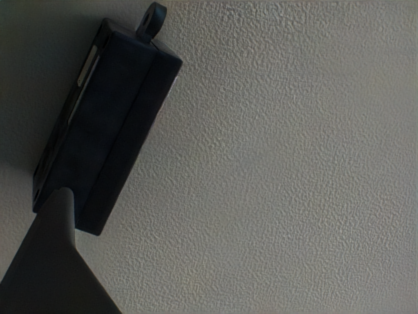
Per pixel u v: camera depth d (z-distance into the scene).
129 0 0.251
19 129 0.258
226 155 0.285
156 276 0.299
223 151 0.284
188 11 0.258
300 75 0.280
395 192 0.315
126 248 0.289
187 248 0.297
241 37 0.267
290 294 0.322
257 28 0.268
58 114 0.260
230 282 0.310
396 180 0.313
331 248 0.318
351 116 0.294
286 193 0.300
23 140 0.260
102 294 0.067
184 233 0.294
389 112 0.298
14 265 0.076
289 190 0.299
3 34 0.243
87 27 0.250
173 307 0.307
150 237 0.290
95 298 0.066
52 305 0.064
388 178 0.311
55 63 0.252
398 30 0.284
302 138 0.291
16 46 0.246
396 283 0.337
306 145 0.293
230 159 0.286
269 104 0.281
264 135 0.286
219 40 0.266
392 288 0.338
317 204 0.306
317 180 0.301
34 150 0.263
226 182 0.290
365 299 0.335
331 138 0.295
